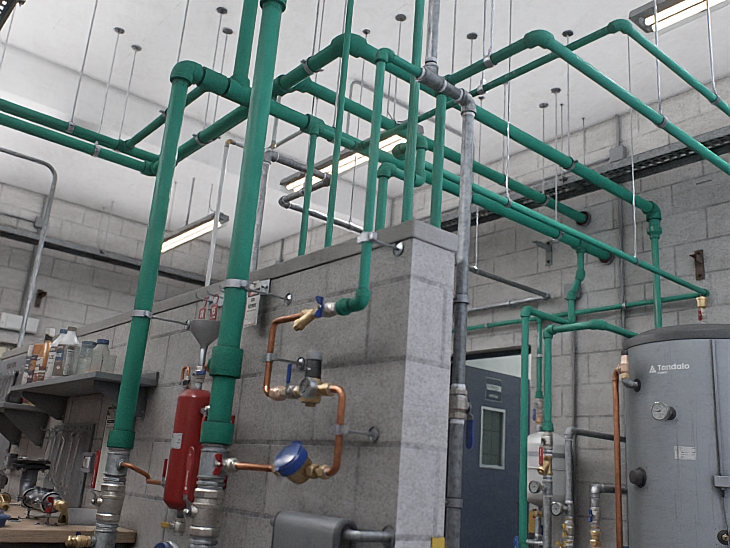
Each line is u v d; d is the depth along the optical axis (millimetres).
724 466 2979
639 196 4146
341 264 1965
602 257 4544
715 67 4189
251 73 4629
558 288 4845
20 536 2308
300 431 1927
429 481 1653
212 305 2428
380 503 1622
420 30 2337
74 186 6795
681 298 4083
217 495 1836
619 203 4600
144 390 2766
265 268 2273
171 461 2107
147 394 2759
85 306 7151
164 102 5086
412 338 1696
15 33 4387
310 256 2085
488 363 6265
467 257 1926
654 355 3279
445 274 1809
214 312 2403
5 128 5687
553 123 4963
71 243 6800
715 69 4208
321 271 2033
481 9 3839
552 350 4763
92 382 2752
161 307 2845
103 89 4876
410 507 1602
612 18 3830
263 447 2048
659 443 3161
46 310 6903
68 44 4461
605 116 4820
